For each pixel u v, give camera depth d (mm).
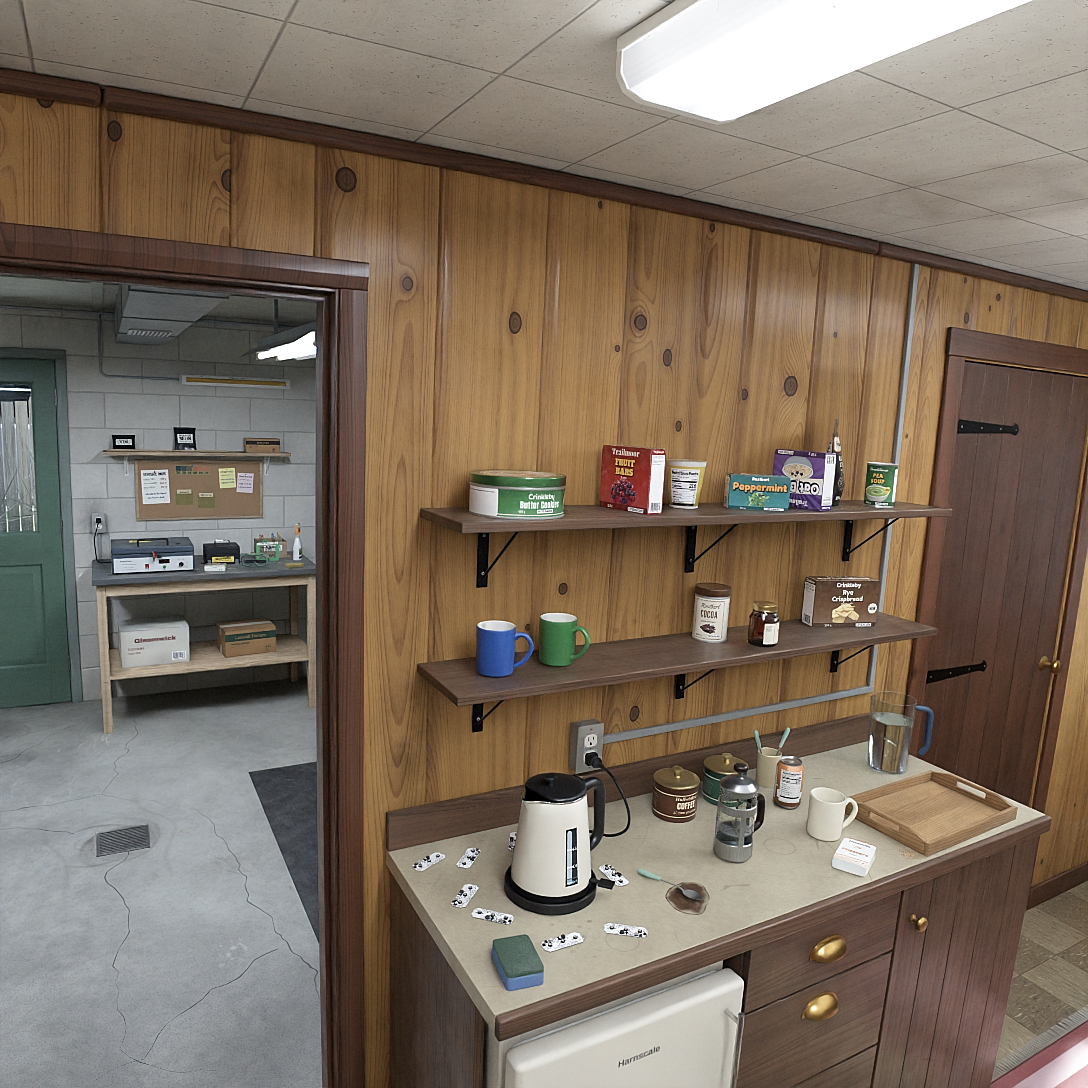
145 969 2536
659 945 1413
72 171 1236
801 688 2228
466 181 1544
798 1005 1599
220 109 1298
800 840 1793
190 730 4430
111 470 4638
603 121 1322
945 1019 1893
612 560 1853
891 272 2137
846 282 2063
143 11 979
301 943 2716
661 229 1771
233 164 1347
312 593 4750
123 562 4304
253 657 4745
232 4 959
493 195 1575
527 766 1833
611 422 1790
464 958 1357
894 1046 1803
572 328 1706
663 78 976
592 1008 1301
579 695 1869
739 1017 1428
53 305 4362
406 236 1507
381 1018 1758
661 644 1872
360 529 1543
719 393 1922
